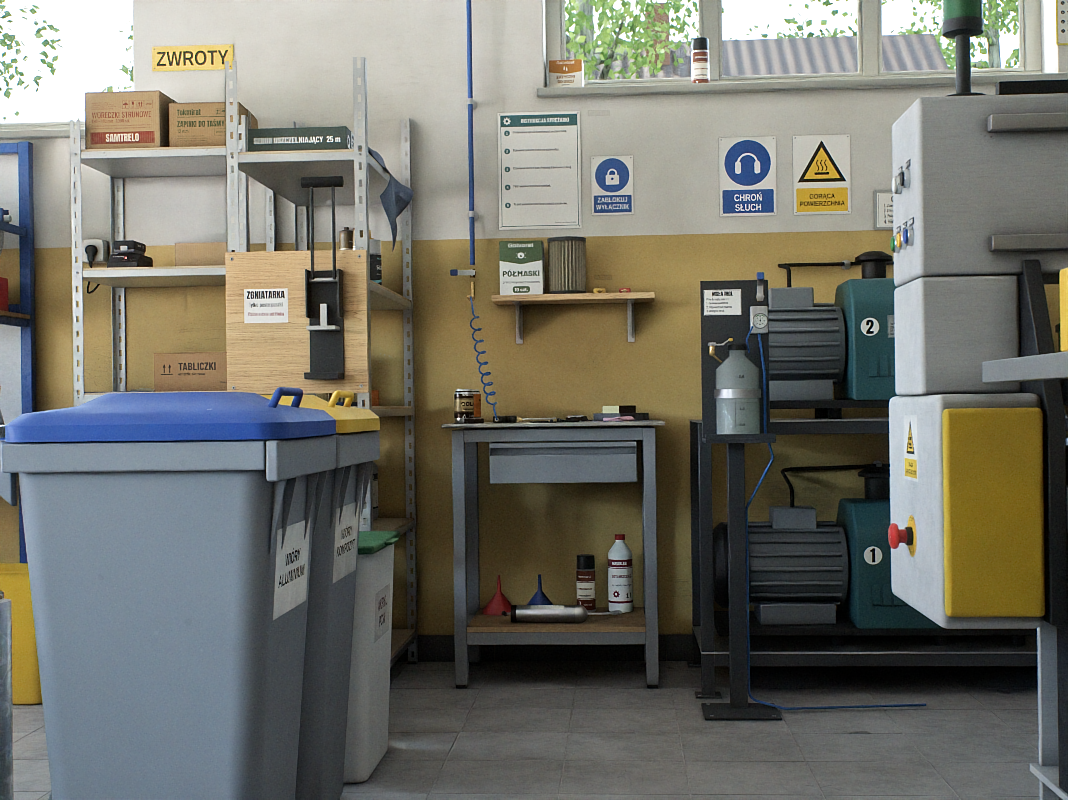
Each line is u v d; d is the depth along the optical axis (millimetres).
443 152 5012
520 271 4834
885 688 4438
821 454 4925
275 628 2484
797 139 4927
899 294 2198
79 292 4686
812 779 3370
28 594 4336
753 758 3578
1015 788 3271
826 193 4920
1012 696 4290
